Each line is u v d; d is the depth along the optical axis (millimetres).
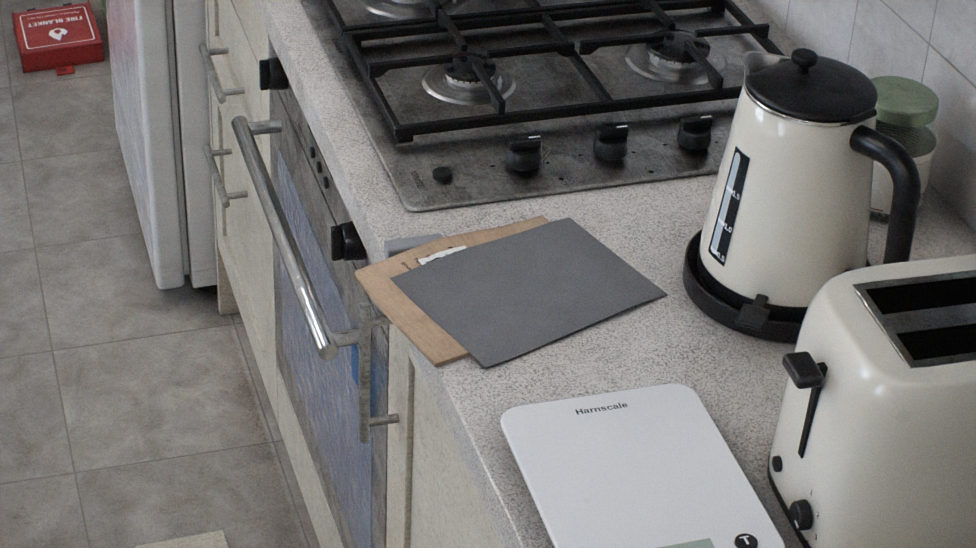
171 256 2941
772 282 1483
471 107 1808
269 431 2752
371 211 1643
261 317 2582
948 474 1198
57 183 3333
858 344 1189
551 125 1785
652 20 2005
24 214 3236
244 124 2126
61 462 2656
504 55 1845
